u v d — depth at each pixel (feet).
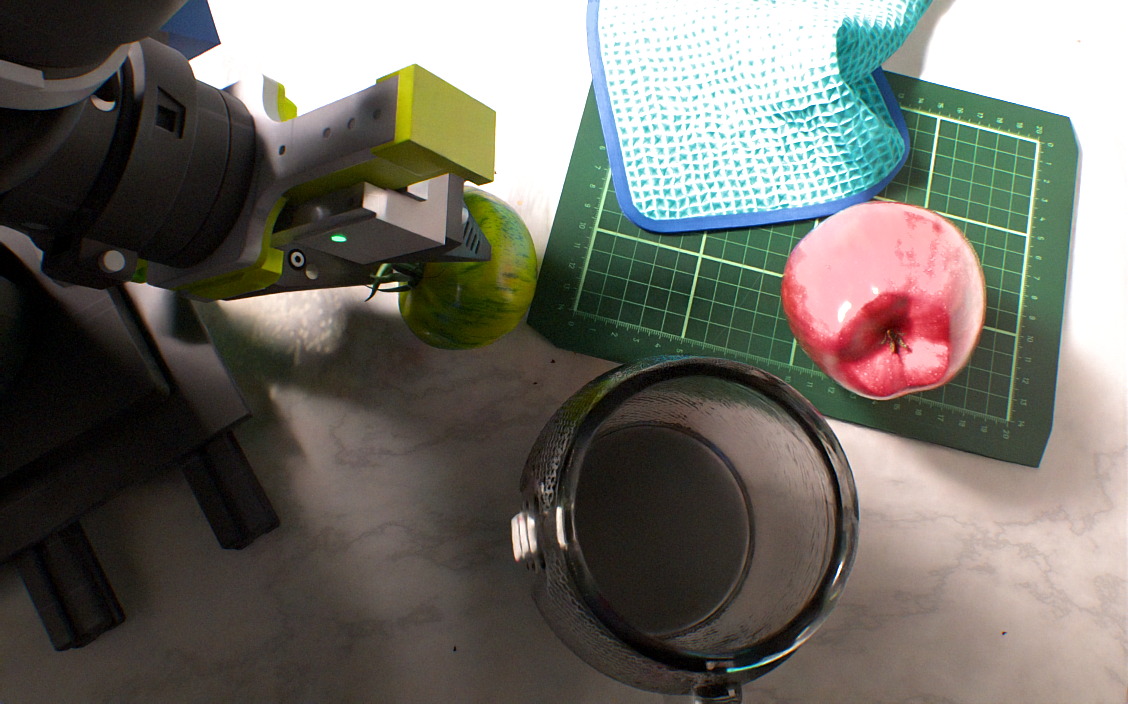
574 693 1.162
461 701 1.152
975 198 1.372
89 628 1.088
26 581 1.099
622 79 1.381
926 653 1.201
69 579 1.102
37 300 1.122
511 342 1.282
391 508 1.211
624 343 1.279
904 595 1.219
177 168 0.763
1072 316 1.342
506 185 1.346
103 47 0.613
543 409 1.259
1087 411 1.303
